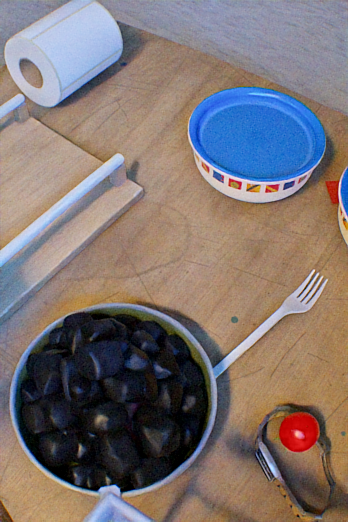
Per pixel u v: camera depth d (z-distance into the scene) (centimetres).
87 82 64.2
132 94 62.8
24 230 46.0
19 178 53.9
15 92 63.5
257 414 41.6
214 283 48.4
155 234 51.4
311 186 54.7
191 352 42.3
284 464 39.3
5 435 40.5
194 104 61.7
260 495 38.0
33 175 54.0
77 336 38.6
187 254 50.1
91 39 57.3
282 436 37.8
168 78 64.5
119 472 34.1
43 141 56.8
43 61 54.9
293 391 42.7
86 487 36.8
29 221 50.8
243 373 43.6
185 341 42.4
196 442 38.6
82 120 60.3
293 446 37.3
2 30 118.4
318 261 49.6
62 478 36.3
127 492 34.9
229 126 53.3
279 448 40.0
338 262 49.5
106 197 52.3
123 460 34.2
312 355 44.4
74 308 47.0
